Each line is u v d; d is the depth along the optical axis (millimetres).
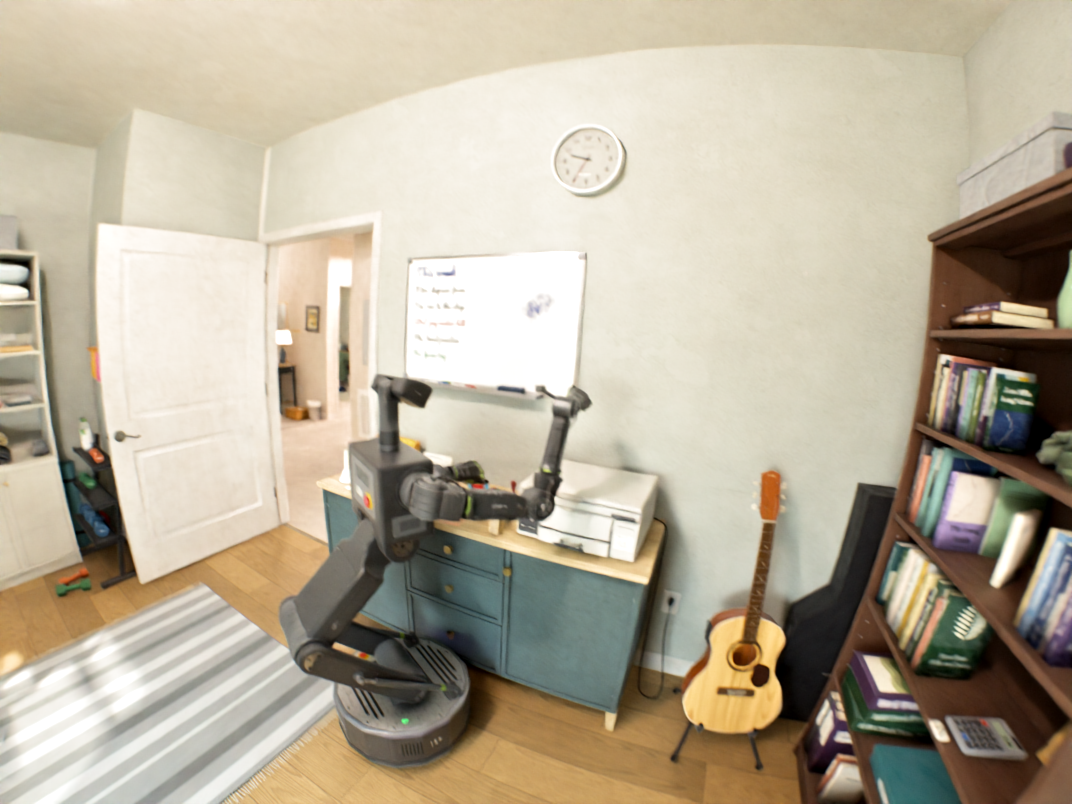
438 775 1184
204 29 1115
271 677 1486
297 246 5927
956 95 960
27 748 798
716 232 1432
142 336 1797
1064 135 416
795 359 1386
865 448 1314
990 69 794
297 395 6345
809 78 1178
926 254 1126
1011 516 681
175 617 1682
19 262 1613
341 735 1286
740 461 1518
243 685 1403
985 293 831
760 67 1242
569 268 1670
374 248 2052
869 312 1248
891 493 1200
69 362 2008
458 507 1065
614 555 1336
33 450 1665
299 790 1026
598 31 1315
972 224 694
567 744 1356
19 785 684
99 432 2229
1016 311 643
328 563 1198
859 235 1220
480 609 1552
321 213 2204
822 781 968
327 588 1118
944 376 869
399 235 1995
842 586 1259
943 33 856
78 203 1877
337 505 1799
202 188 2035
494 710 1511
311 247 5794
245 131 2075
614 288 1622
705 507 1596
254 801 943
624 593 1301
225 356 2304
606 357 1677
